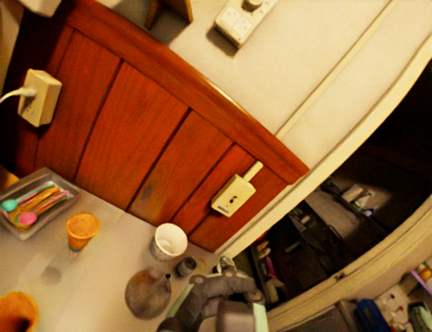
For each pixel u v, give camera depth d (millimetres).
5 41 159
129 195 444
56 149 368
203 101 339
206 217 500
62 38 258
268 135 373
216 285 167
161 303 299
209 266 504
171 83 317
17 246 217
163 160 401
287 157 402
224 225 514
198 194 455
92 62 289
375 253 878
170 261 429
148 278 318
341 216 1761
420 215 753
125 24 257
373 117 375
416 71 312
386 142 1498
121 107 337
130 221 447
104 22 252
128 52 284
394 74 337
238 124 363
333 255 1471
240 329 63
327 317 882
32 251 234
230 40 299
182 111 349
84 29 254
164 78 312
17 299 106
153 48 281
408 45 294
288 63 332
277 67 335
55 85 280
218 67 332
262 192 461
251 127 363
